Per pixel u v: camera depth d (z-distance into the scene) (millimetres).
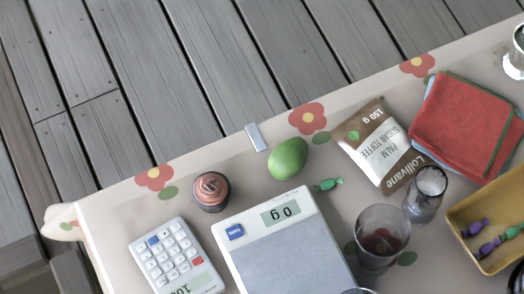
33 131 2419
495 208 1491
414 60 1605
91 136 2410
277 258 1429
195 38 2524
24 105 2467
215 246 1476
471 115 1543
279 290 1409
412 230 1483
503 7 2559
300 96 2452
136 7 2565
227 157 1536
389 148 1509
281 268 1423
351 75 2474
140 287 1451
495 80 1589
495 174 1501
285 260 1428
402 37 2519
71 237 1643
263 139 1549
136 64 2494
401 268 1458
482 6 2560
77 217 1534
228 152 1540
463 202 1469
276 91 2458
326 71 2481
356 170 1525
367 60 2492
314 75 2476
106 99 2452
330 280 1415
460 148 1520
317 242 1439
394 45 2510
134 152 2391
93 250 1479
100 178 2364
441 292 1442
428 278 1451
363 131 1524
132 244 1465
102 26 2543
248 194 1510
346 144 1523
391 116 1546
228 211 1499
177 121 2426
